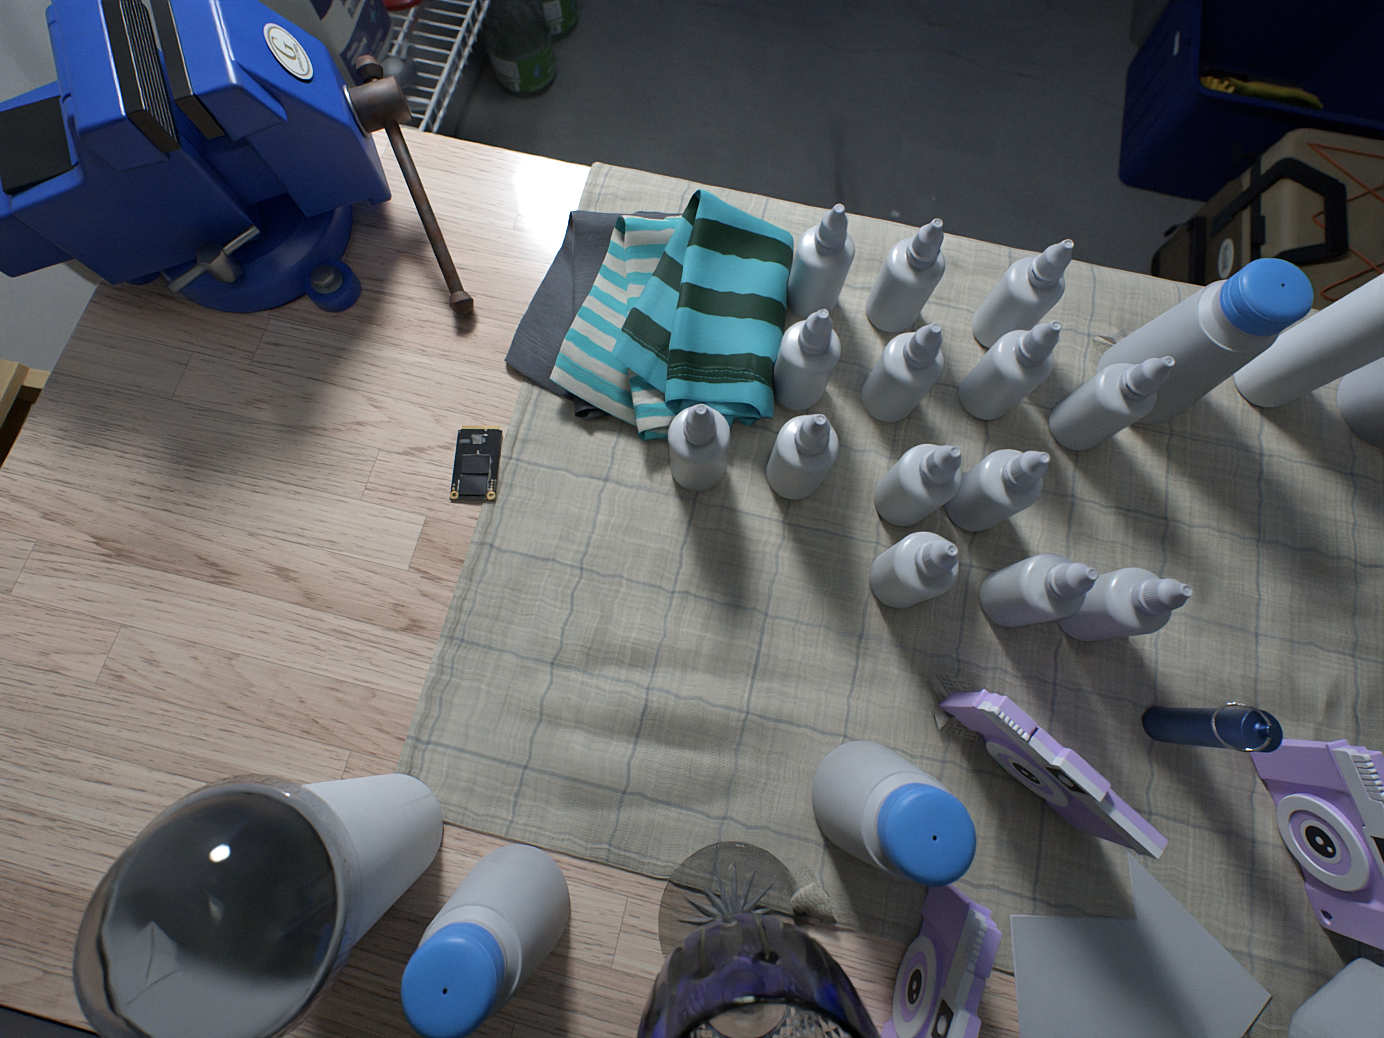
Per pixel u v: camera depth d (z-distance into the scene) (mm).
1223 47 1571
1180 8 1435
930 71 1645
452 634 401
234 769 382
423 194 434
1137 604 343
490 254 470
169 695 393
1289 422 438
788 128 1599
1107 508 422
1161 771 383
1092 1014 351
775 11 1690
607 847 372
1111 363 431
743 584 410
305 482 426
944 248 468
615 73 1638
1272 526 420
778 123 1602
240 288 436
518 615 404
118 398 440
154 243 410
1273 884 369
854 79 1637
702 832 374
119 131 335
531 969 306
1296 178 1148
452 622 403
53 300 798
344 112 396
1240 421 438
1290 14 1480
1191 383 391
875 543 417
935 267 401
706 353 415
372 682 395
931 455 351
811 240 405
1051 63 1653
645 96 1620
